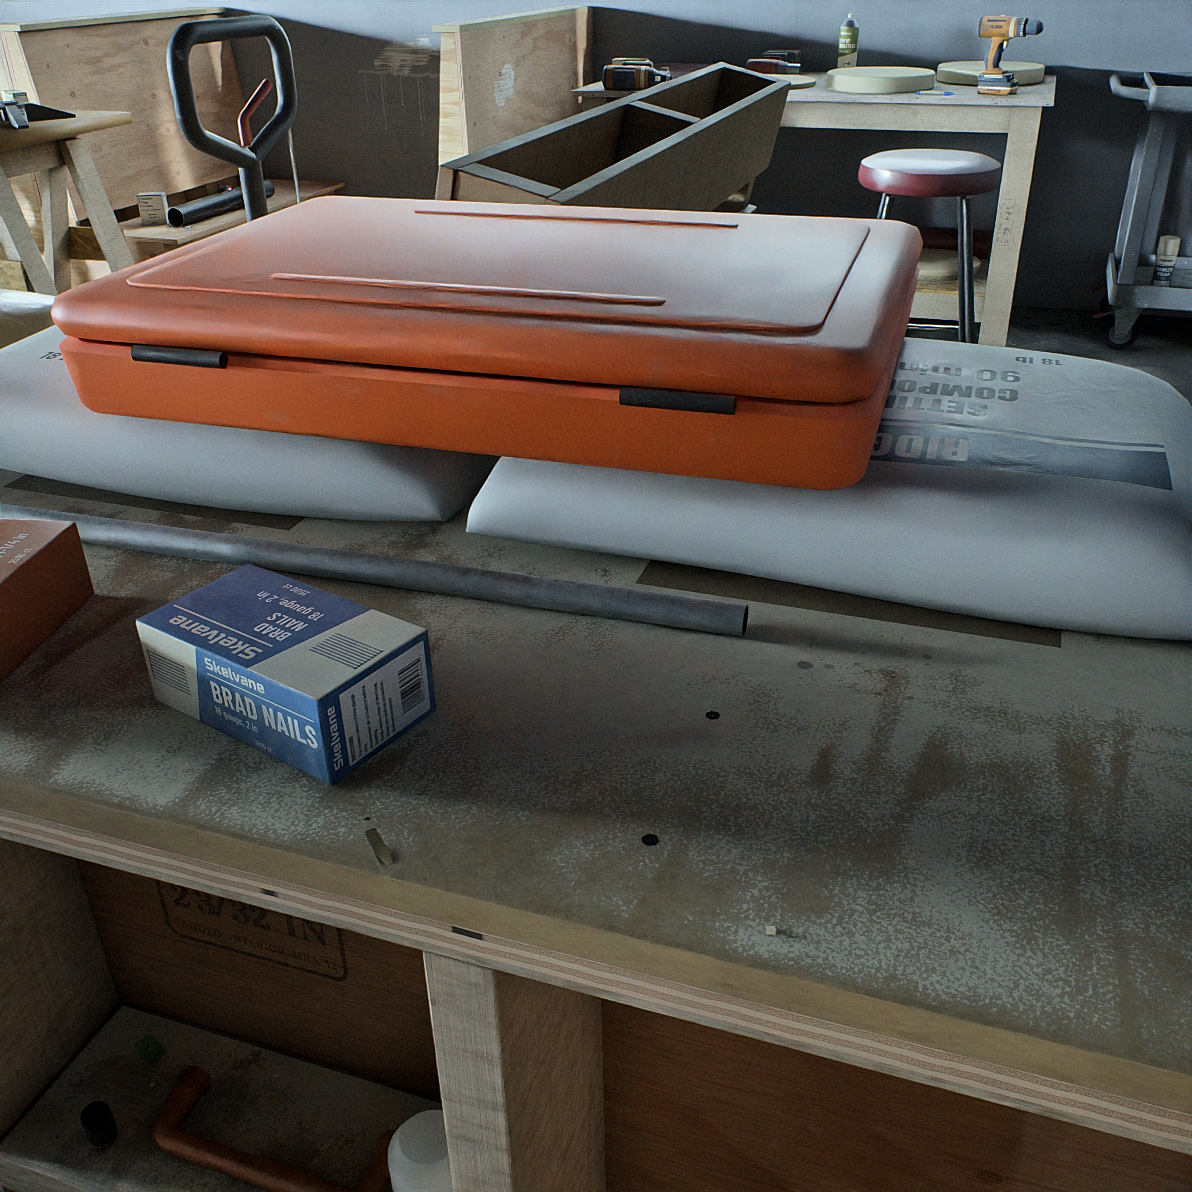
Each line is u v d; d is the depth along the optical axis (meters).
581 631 0.642
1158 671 0.597
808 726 0.561
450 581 0.669
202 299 0.681
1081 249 4.423
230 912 0.814
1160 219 4.287
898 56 4.324
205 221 4.581
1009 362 0.792
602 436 0.625
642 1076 0.748
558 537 0.699
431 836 0.497
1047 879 0.467
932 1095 0.669
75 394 0.789
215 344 0.672
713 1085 0.729
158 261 0.767
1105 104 4.175
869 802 0.511
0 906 0.782
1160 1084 0.391
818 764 0.535
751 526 0.652
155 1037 0.885
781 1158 0.740
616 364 0.601
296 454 0.736
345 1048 0.846
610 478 0.674
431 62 4.922
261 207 1.685
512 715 0.573
